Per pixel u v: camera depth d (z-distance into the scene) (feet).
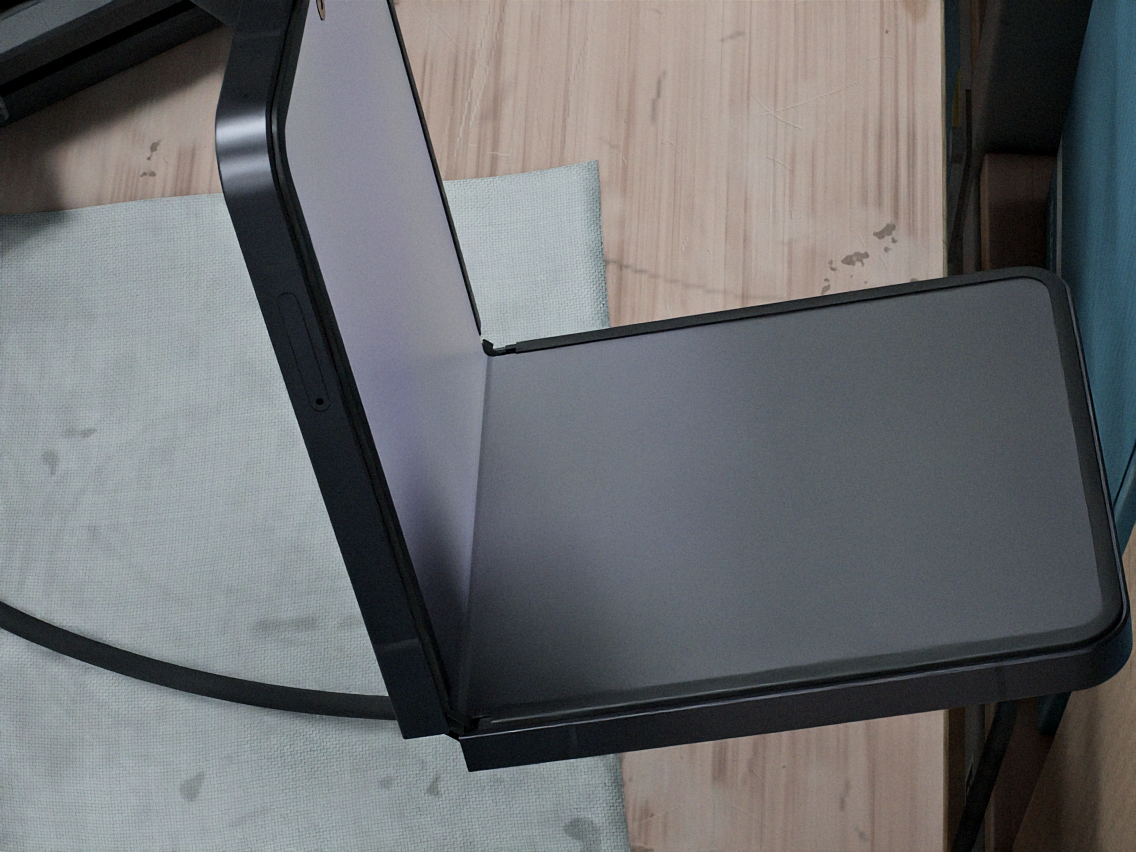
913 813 2.148
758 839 2.143
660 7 2.461
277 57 1.319
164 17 2.423
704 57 2.438
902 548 1.525
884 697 1.462
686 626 1.513
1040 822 2.591
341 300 1.368
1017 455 1.563
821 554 1.535
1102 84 2.647
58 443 2.298
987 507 1.535
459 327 1.664
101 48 2.412
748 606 1.515
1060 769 2.468
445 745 2.180
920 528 1.534
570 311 2.336
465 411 1.645
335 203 1.385
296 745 2.182
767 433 1.623
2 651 2.223
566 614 1.540
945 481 1.559
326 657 2.213
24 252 2.374
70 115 2.432
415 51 2.449
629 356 1.706
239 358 2.326
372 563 1.417
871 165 2.388
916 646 1.465
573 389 1.693
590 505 1.607
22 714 2.200
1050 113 3.089
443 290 1.631
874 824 2.145
